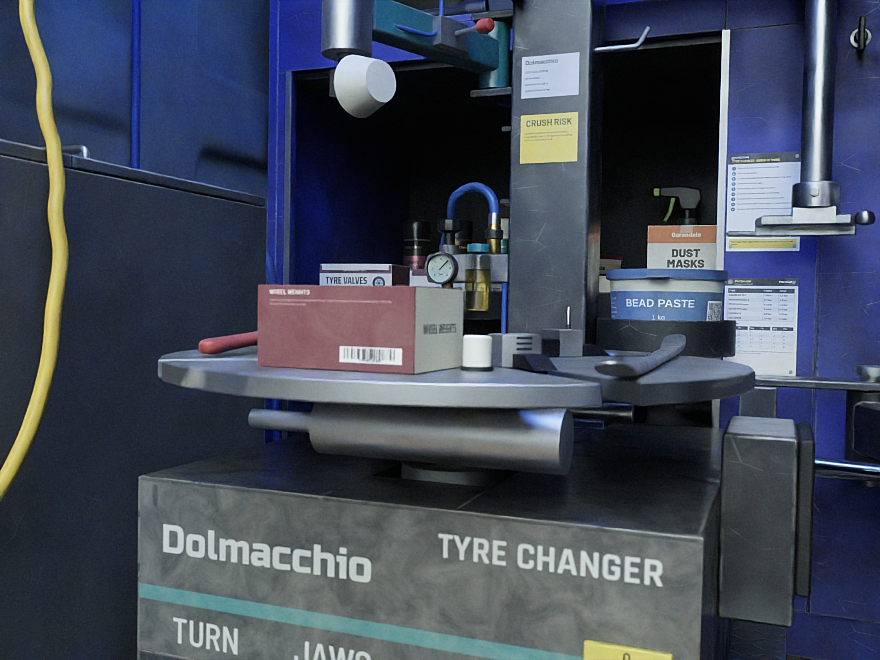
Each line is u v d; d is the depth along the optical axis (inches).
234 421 47.84
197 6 63.09
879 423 43.07
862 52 49.06
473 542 28.85
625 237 79.24
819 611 50.55
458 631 29.12
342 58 44.14
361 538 30.39
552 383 24.73
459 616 29.09
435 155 85.91
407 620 29.80
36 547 35.22
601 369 24.55
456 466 34.28
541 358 29.77
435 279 53.30
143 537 33.91
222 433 46.84
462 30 47.73
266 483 32.85
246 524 32.13
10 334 33.73
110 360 38.83
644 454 40.80
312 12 62.67
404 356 26.91
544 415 29.26
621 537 27.03
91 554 38.07
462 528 28.98
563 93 49.06
